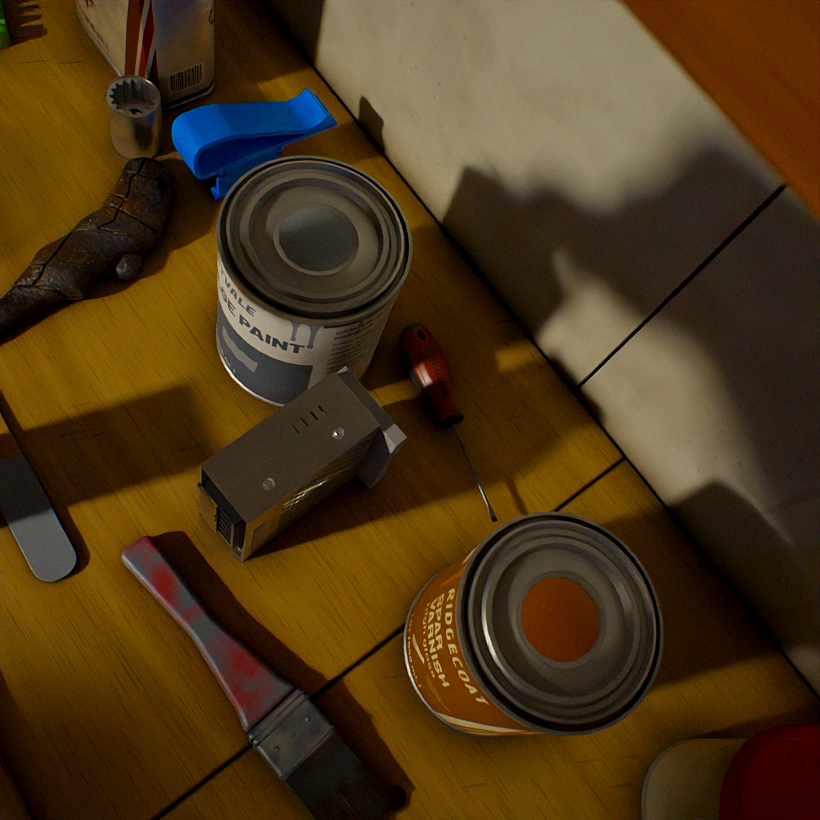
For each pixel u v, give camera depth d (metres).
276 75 0.640
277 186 0.454
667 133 0.415
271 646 0.484
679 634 0.545
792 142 0.130
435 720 0.490
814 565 0.491
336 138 0.631
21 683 0.448
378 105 0.611
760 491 0.496
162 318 0.545
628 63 0.412
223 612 0.485
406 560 0.521
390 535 0.525
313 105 0.579
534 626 0.399
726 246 0.422
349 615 0.501
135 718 0.454
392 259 0.456
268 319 0.438
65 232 0.552
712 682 0.538
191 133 0.521
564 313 0.560
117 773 0.443
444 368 0.551
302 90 0.641
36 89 0.587
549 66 0.455
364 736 0.477
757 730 0.532
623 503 0.571
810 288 0.395
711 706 0.531
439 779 0.478
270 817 0.451
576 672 0.396
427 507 0.538
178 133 0.526
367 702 0.485
